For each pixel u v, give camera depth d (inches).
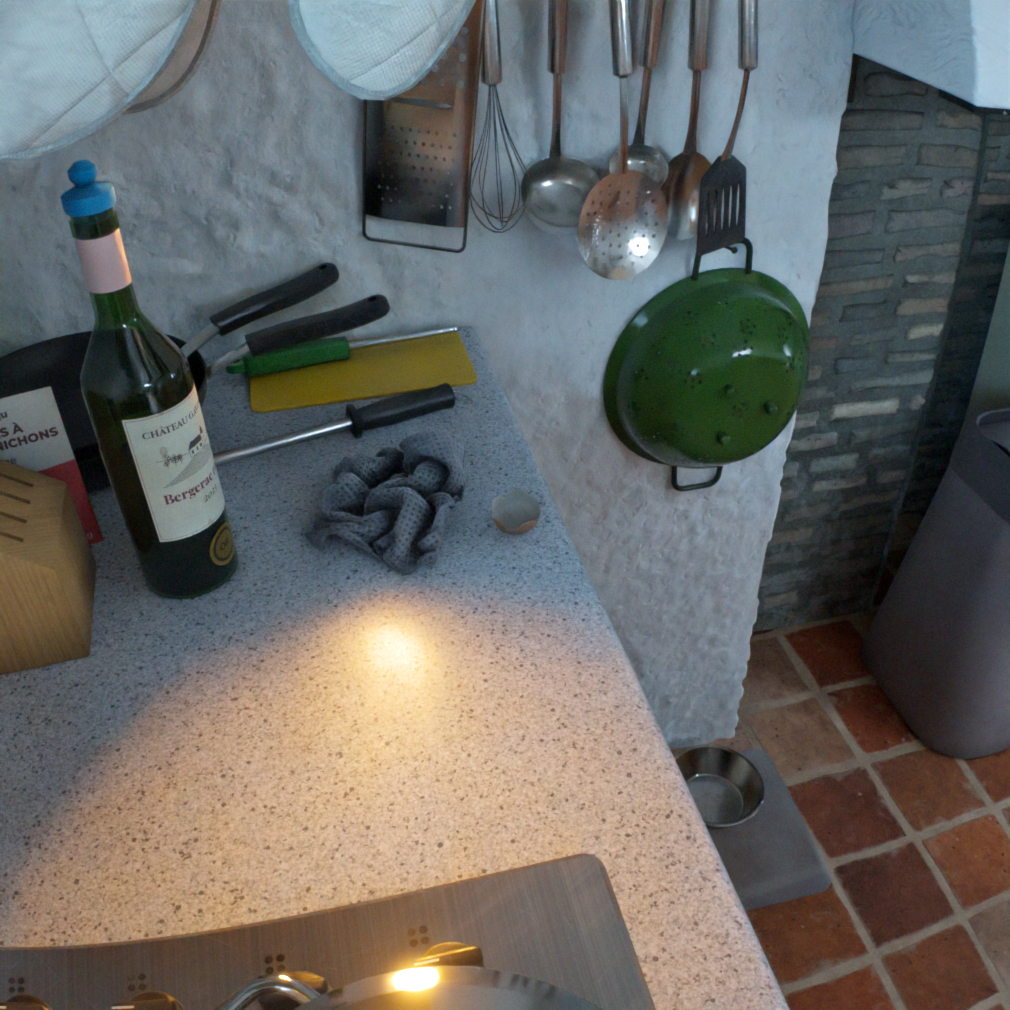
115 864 20.59
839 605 76.10
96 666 25.74
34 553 24.06
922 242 57.51
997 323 72.93
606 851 20.76
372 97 10.08
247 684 25.10
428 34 9.58
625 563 54.43
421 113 35.46
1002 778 63.10
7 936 18.71
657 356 43.82
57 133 9.29
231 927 19.12
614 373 45.94
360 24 9.23
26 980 17.52
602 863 20.26
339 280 40.30
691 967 18.49
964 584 60.42
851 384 62.89
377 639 26.37
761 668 72.64
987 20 30.80
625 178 37.83
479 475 32.91
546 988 12.19
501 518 30.46
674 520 53.53
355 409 34.59
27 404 26.80
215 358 40.74
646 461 50.31
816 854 59.35
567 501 50.85
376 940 18.84
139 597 28.07
